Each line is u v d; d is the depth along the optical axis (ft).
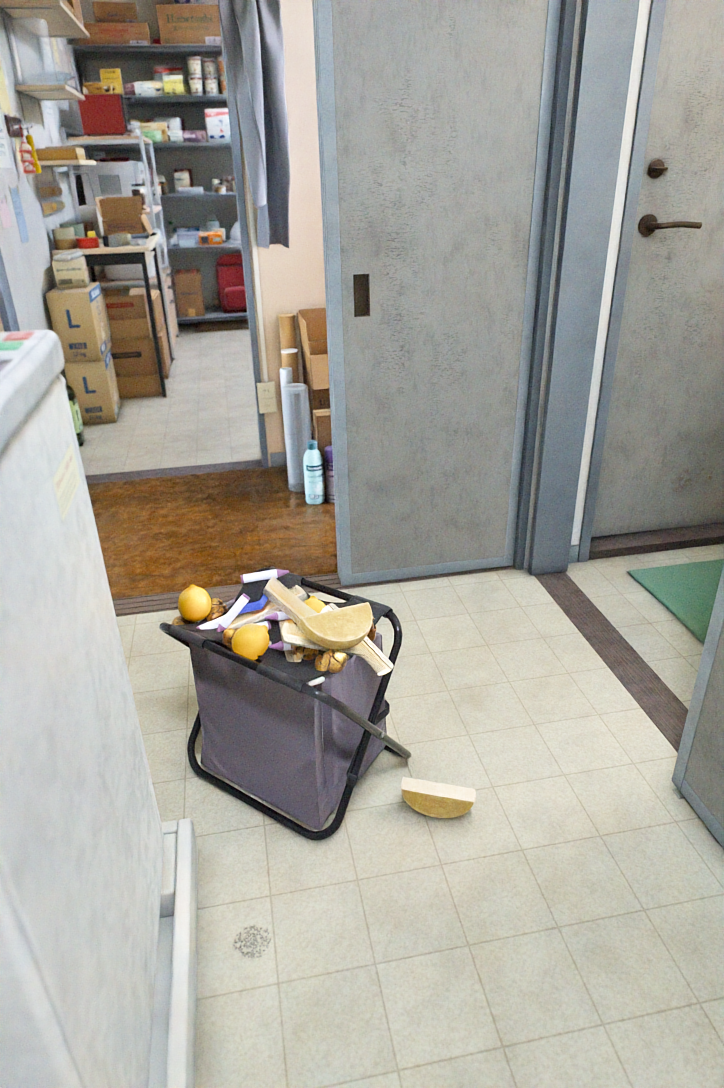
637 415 6.925
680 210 6.102
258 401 9.375
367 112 5.178
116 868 2.761
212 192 17.955
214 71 16.009
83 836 2.348
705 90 5.705
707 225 6.204
